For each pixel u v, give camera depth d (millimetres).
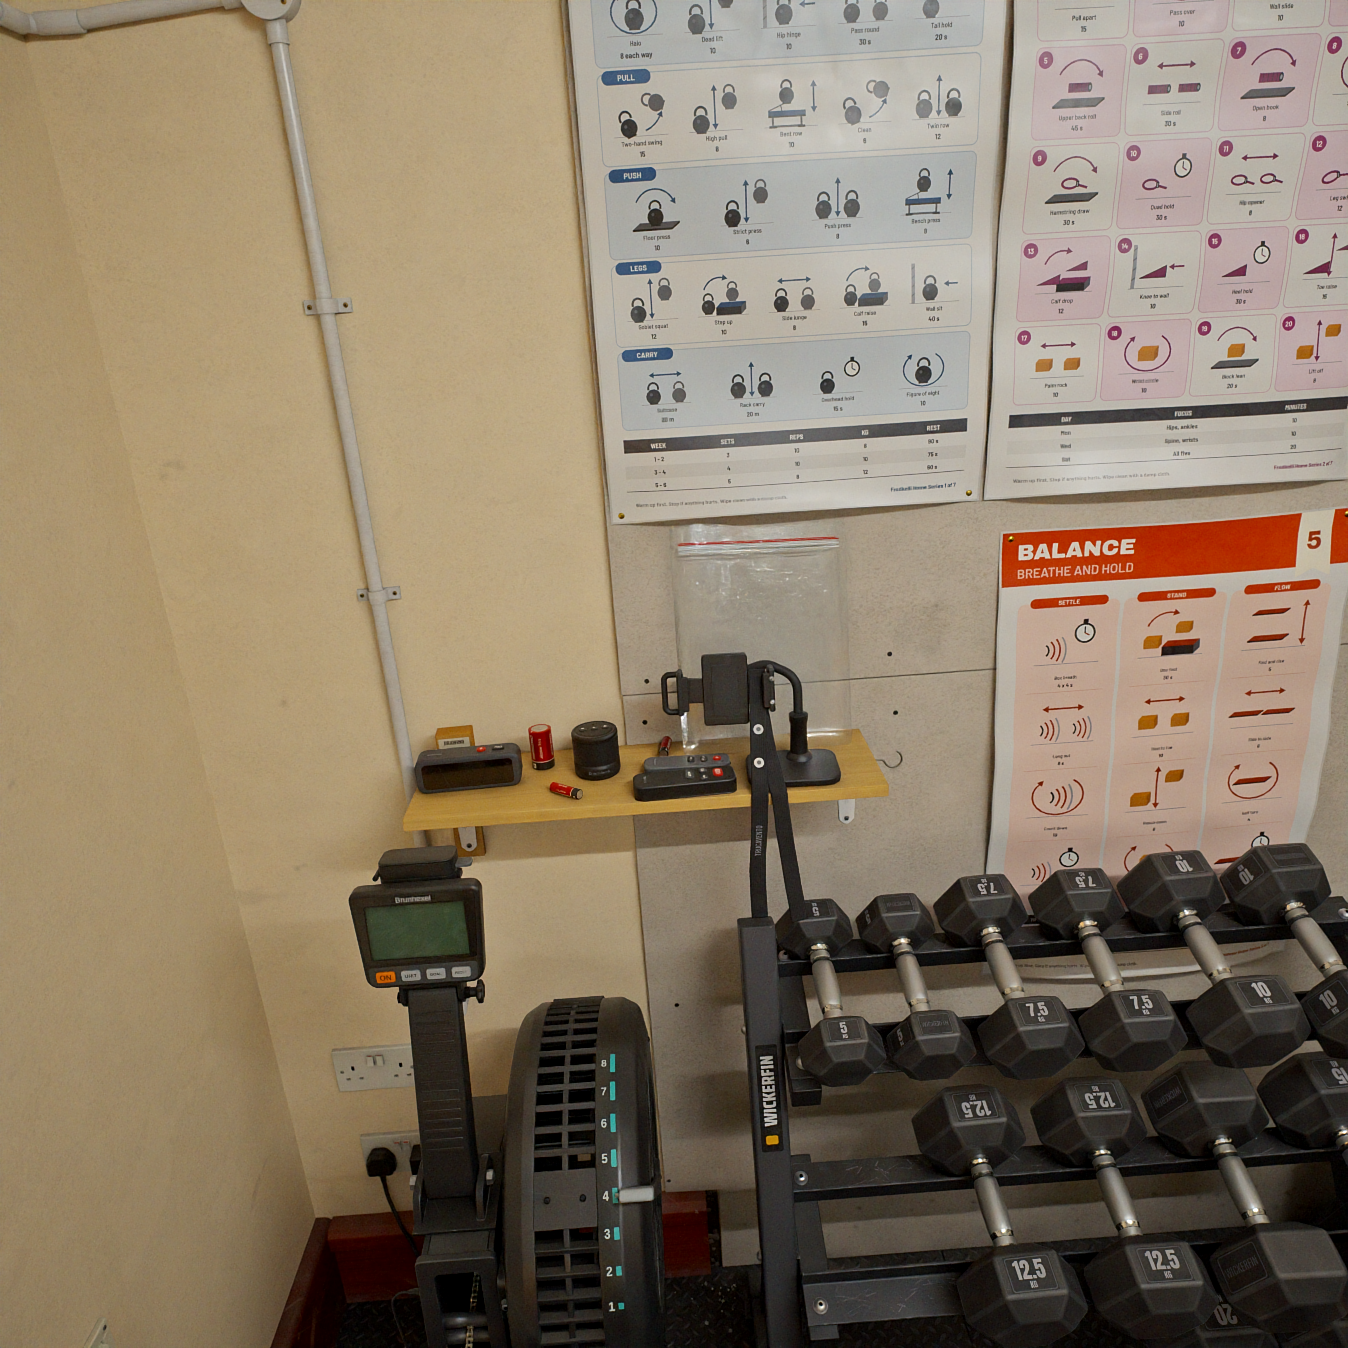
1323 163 1259
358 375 1334
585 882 1612
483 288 1302
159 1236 1300
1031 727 1515
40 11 1165
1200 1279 1217
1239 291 1306
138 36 1194
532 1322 1116
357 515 1375
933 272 1291
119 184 1246
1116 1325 1258
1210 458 1365
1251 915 1434
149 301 1294
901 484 1374
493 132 1241
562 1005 1387
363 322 1311
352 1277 1854
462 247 1285
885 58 1208
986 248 1290
